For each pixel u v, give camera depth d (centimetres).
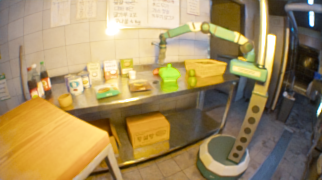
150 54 138.8
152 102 161.0
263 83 64.9
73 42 100.1
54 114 32.3
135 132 109.0
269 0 190.0
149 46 135.2
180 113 175.8
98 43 111.6
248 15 191.9
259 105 68.4
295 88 343.5
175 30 92.8
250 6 187.8
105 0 98.7
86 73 88.5
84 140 24.4
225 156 97.8
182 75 125.2
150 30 129.3
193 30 86.9
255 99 69.9
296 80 478.0
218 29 78.3
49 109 34.7
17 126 22.5
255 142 136.6
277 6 199.2
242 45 74.7
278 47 159.4
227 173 84.7
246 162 88.5
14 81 77.0
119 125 151.6
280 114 167.5
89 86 90.6
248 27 201.7
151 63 139.3
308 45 220.3
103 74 120.3
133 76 111.4
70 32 95.4
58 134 24.6
